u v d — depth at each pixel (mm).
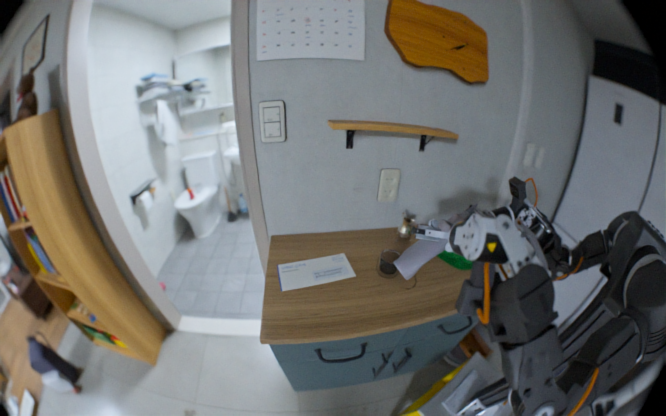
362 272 609
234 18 367
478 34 384
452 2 352
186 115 1937
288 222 749
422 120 594
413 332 521
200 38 1477
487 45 403
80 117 403
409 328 501
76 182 497
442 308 479
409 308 491
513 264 150
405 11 366
